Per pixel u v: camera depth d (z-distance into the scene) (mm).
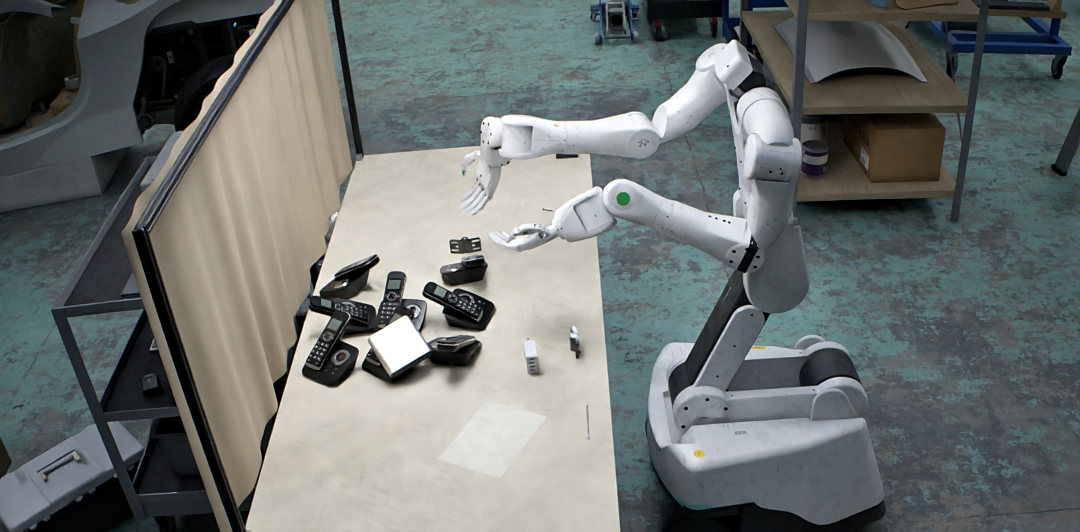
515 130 2457
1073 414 3327
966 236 4192
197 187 1941
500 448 2238
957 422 3324
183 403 1833
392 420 2327
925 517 3017
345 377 2455
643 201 2312
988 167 4659
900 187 4229
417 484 2168
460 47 6082
